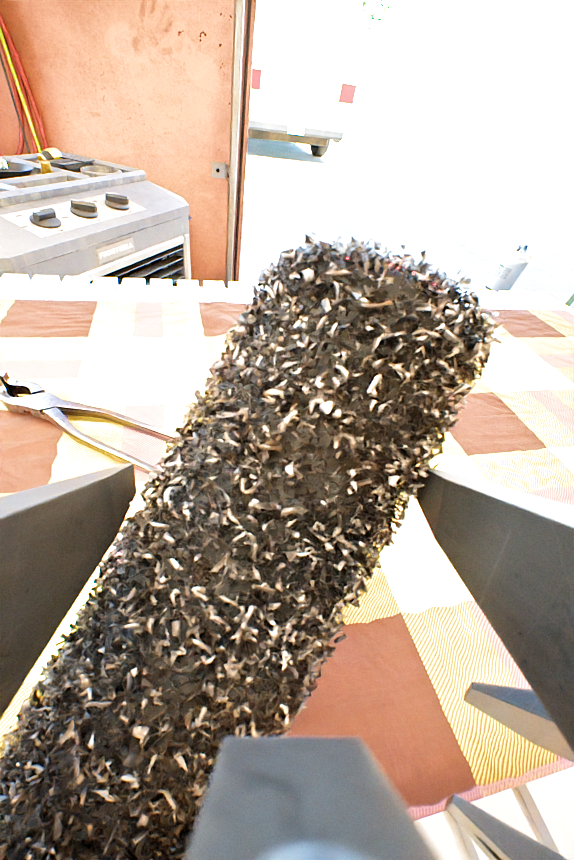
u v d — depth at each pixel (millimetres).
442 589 249
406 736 189
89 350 398
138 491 277
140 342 421
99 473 86
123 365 386
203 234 1724
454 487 81
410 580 251
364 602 236
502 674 215
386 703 198
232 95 1282
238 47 1177
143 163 1467
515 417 399
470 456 347
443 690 206
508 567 67
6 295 464
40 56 1192
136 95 1307
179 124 1393
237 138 1365
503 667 218
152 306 486
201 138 1439
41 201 708
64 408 307
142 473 289
